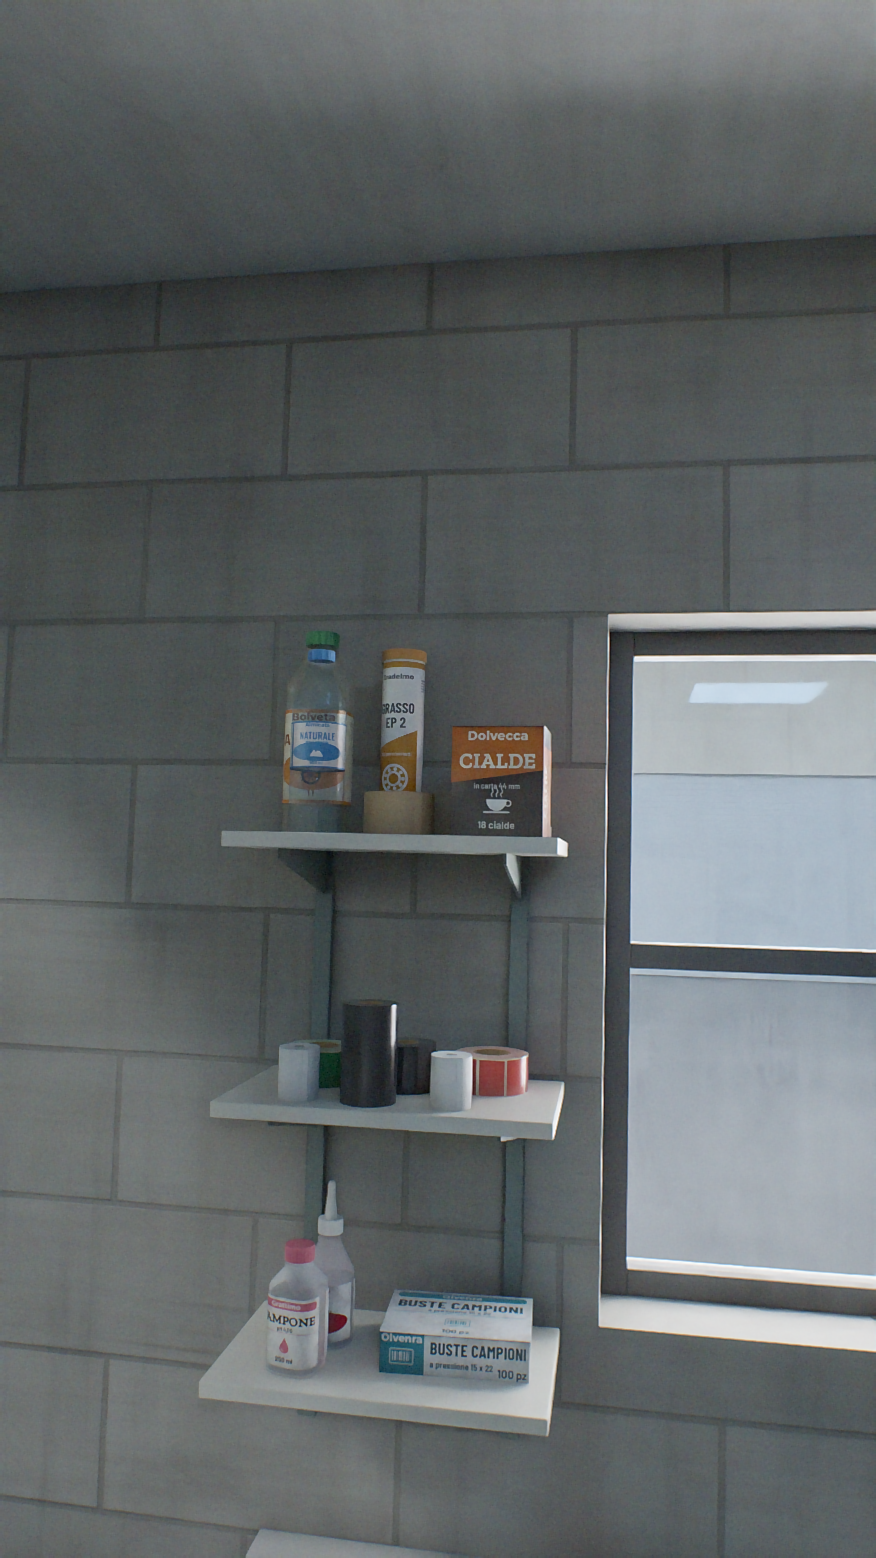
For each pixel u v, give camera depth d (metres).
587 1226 1.337
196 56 1.106
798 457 1.378
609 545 1.408
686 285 1.421
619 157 1.248
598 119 1.185
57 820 1.500
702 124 1.188
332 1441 1.364
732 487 1.388
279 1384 1.155
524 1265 1.345
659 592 1.392
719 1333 1.311
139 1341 1.416
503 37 1.070
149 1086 1.445
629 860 1.469
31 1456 1.426
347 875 1.426
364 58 1.103
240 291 1.526
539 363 1.445
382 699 1.350
